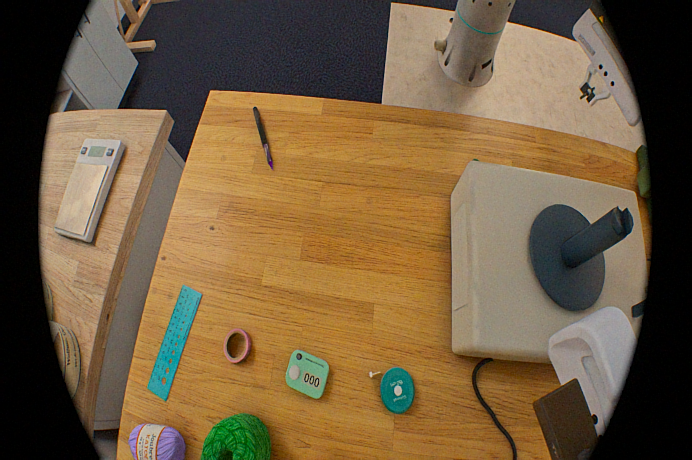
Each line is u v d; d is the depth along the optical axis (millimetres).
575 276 328
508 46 728
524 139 530
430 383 402
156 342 434
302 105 576
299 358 406
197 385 412
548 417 156
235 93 595
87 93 1386
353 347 423
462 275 384
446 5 1930
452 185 503
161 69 1850
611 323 195
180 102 1733
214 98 594
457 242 414
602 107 657
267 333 434
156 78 1824
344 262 466
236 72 1788
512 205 374
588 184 380
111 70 1543
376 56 1777
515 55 717
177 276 469
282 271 465
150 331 440
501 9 531
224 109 582
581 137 529
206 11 2030
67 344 398
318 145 542
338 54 1796
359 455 376
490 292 338
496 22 556
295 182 518
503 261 350
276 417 395
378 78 1716
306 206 502
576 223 351
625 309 318
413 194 501
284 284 458
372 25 1875
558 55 718
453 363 409
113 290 482
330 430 388
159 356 424
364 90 1689
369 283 453
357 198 503
